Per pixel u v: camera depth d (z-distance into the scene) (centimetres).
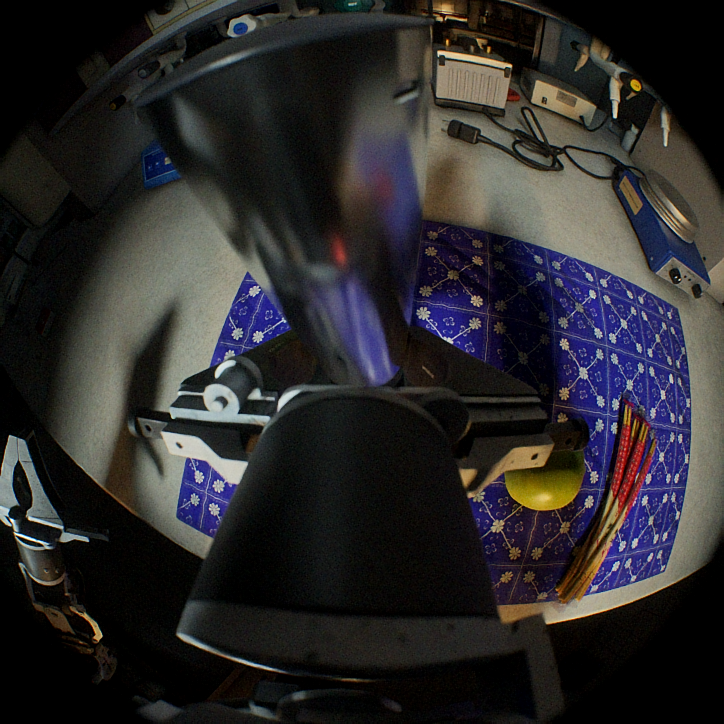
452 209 30.8
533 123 38.1
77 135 29.1
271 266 5.5
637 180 23.0
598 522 17.7
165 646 82.8
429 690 67.4
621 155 34.5
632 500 16.0
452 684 67.0
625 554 15.7
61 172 31.0
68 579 12.2
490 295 26.7
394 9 104.1
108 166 45.2
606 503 17.4
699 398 18.2
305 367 15.1
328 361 11.7
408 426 5.6
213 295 31.2
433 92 39.7
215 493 24.2
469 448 8.5
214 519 23.4
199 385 9.6
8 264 90.1
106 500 115.3
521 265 27.2
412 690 68.8
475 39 38.9
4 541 58.1
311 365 15.5
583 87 83.4
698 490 14.3
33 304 44.7
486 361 24.8
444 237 29.5
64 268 44.2
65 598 9.8
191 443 8.2
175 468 25.5
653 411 19.9
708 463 14.7
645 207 22.1
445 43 28.0
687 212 16.0
